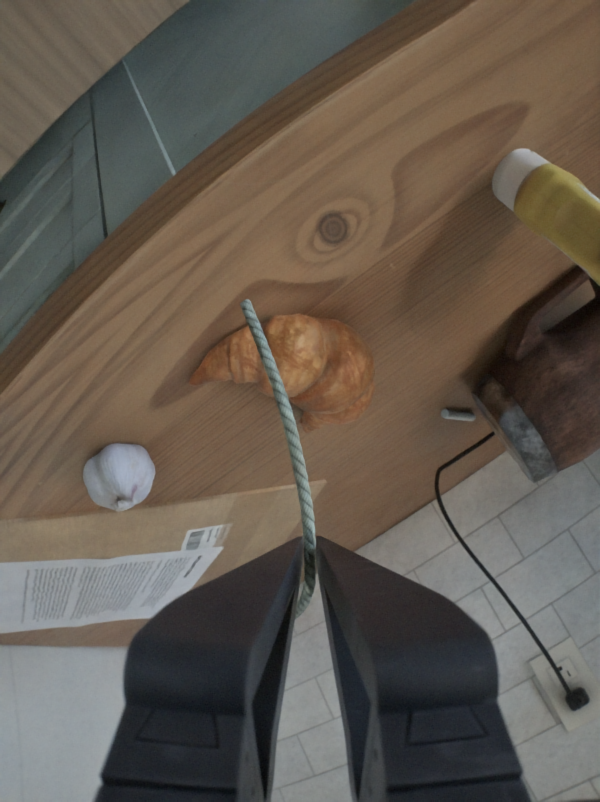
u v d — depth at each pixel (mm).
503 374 410
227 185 213
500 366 422
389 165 239
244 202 224
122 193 351
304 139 209
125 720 58
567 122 255
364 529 689
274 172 217
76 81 259
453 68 202
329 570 110
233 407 346
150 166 346
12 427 265
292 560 114
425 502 714
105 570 448
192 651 65
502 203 294
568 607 569
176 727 58
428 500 713
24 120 262
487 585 635
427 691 62
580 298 439
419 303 342
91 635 601
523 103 233
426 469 606
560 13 195
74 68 252
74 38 239
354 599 87
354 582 96
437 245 303
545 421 374
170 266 235
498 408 397
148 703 61
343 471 505
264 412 367
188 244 229
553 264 373
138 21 247
